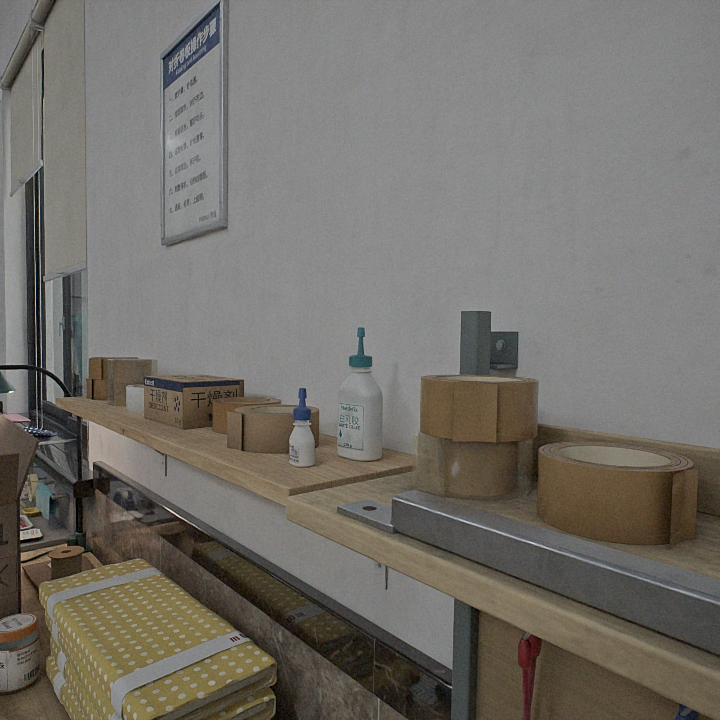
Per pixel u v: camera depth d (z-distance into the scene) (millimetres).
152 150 1409
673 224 486
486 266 637
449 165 675
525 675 494
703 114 466
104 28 1685
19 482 1172
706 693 223
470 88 649
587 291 546
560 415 571
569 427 564
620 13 517
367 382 683
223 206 1102
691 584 244
